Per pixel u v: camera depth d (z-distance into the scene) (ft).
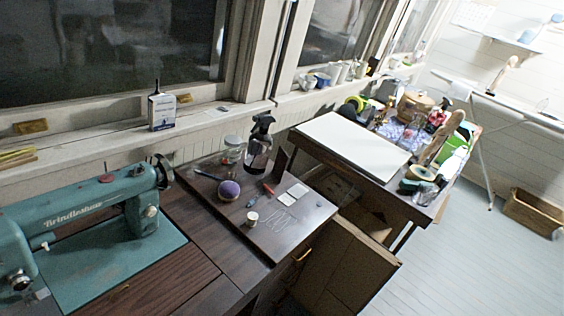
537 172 8.849
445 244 6.993
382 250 3.138
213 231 2.668
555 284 6.801
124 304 1.992
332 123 5.092
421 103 5.690
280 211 3.007
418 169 4.235
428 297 5.617
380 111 6.353
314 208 3.173
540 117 7.360
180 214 2.733
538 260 7.370
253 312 3.023
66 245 2.213
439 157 4.942
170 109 2.683
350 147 4.534
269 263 2.539
